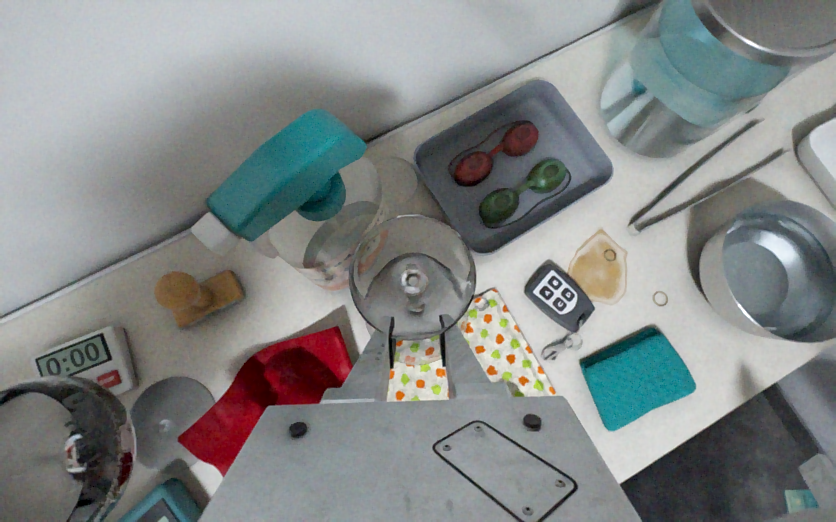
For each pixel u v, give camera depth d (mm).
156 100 272
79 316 392
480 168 414
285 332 393
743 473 1193
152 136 297
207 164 356
